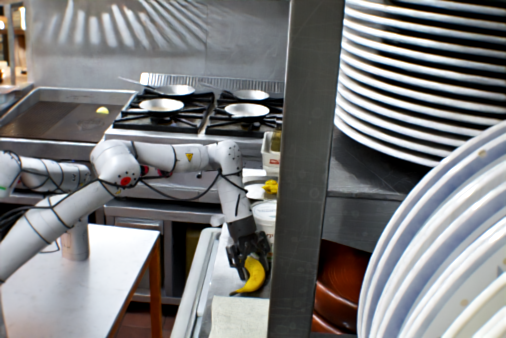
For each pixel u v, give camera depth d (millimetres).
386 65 536
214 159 1509
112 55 3189
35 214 1266
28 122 2850
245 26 3096
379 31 485
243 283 1537
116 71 3221
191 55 3168
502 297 261
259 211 1640
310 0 346
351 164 526
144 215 2658
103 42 3164
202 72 3199
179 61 3184
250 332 1337
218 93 3136
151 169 2603
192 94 2936
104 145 1307
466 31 478
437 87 457
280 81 3140
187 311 1713
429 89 525
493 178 314
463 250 308
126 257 1972
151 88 2946
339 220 479
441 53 506
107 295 1754
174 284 2929
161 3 3072
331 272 643
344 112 565
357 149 565
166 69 3204
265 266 1580
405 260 332
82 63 3213
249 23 3089
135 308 2931
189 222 2850
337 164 524
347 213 476
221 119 2701
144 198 2750
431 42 451
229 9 3067
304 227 401
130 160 1291
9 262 1258
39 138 2644
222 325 1354
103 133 2748
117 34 3144
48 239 1277
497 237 270
